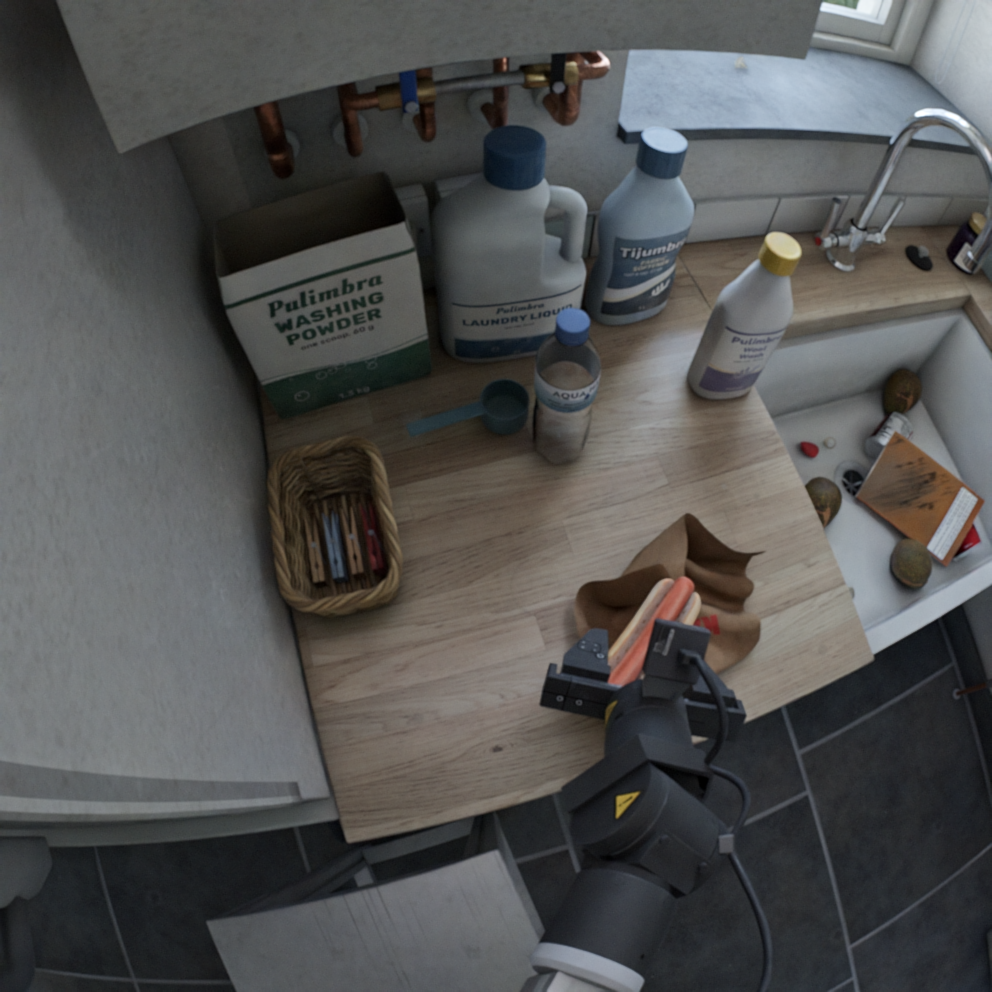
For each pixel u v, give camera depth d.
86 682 0.218
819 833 1.266
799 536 0.661
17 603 0.184
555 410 0.601
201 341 0.531
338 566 0.623
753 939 1.153
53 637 0.203
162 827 0.542
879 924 1.123
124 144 0.244
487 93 0.558
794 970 1.097
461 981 0.498
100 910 1.158
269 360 0.628
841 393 1.022
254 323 0.574
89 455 0.274
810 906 1.177
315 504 0.673
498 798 0.552
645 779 0.291
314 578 0.617
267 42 0.226
